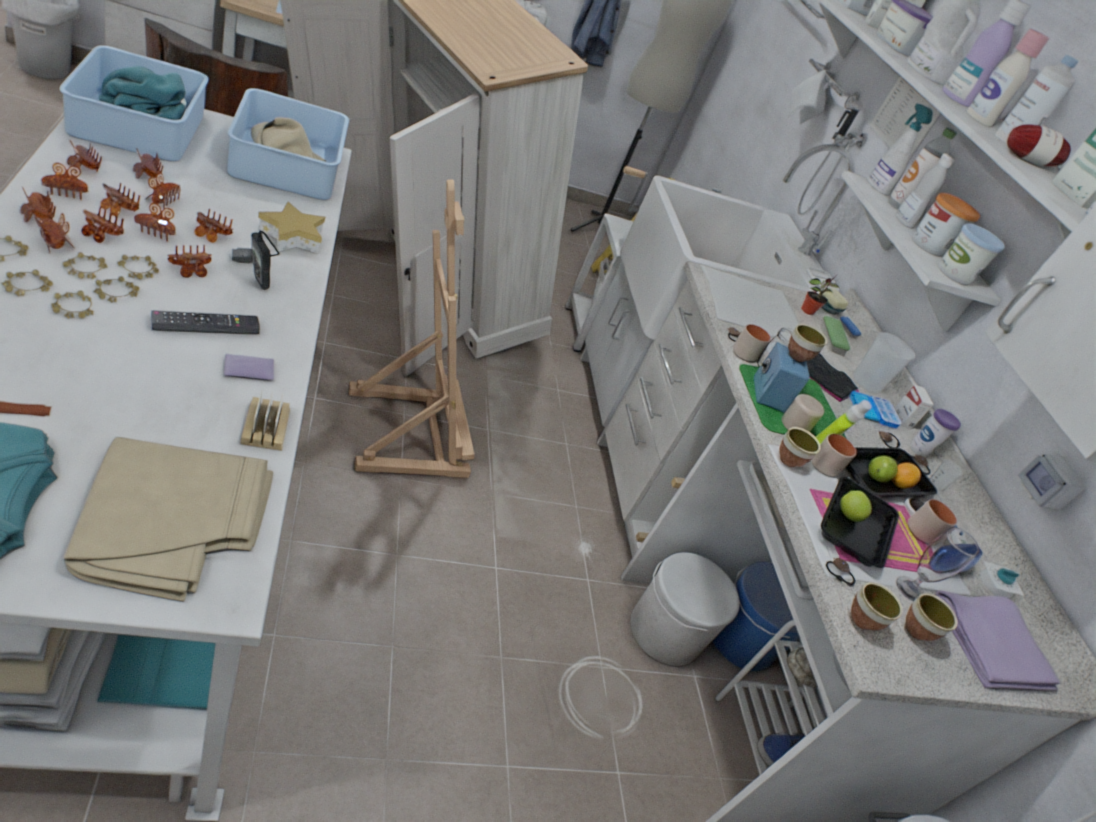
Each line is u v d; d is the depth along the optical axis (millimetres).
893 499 2019
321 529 2476
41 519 1324
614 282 3310
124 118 2106
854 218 2822
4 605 1205
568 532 2817
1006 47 2128
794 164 2739
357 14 2945
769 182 3430
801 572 2088
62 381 1541
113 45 3518
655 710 2411
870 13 2707
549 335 3662
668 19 3776
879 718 1637
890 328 2543
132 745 1680
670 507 2493
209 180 2198
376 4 2932
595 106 4398
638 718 2372
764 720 2370
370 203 3571
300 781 1932
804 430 1969
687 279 2672
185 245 1961
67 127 2114
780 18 3600
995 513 2024
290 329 1869
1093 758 1701
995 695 1635
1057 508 1870
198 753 1712
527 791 2101
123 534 1322
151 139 2150
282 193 2274
